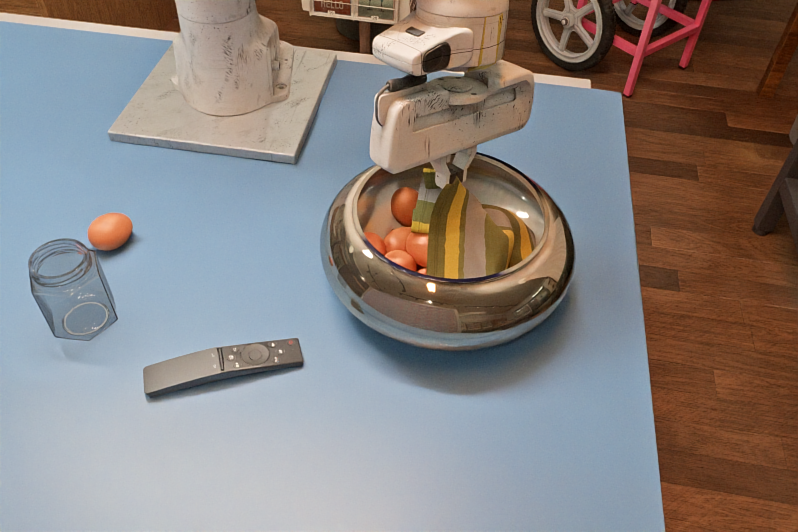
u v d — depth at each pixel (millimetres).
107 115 1088
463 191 788
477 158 873
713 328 1875
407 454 719
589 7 2499
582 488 701
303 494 686
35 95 1117
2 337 799
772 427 1677
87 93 1126
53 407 741
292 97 1108
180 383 746
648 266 2021
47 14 2096
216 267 883
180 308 837
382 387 772
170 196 969
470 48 658
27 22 1273
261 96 1078
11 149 1025
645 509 688
